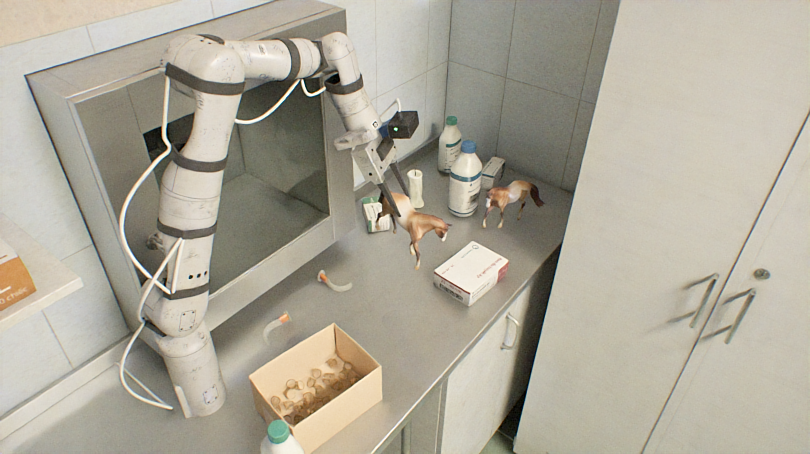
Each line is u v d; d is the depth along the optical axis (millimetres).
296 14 1179
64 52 948
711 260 1215
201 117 839
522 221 1705
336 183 1432
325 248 1505
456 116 1999
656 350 1419
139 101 927
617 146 1224
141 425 1147
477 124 1959
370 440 1128
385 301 1432
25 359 1108
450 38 1860
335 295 1447
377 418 1167
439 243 1617
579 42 1600
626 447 1654
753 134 1047
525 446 1963
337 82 1170
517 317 1682
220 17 1157
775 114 1009
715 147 1099
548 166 1862
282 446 946
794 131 1003
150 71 941
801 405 1247
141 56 987
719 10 986
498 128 1913
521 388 2118
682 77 1076
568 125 1746
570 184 1843
